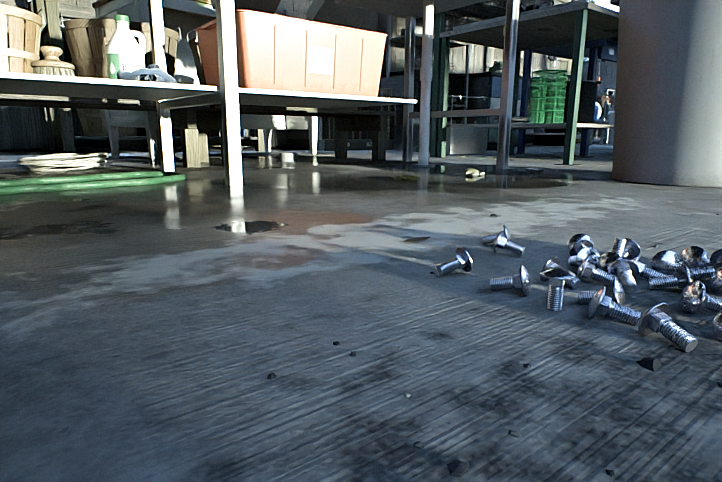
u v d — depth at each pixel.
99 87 1.301
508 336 0.378
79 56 1.945
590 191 1.362
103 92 1.467
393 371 0.321
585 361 0.337
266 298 0.460
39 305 0.437
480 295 0.474
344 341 0.366
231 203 1.075
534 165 2.509
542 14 2.582
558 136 7.147
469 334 0.381
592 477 0.223
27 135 3.575
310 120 3.477
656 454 0.239
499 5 3.285
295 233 0.759
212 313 0.421
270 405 0.279
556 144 7.188
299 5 4.737
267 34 1.555
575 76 2.484
